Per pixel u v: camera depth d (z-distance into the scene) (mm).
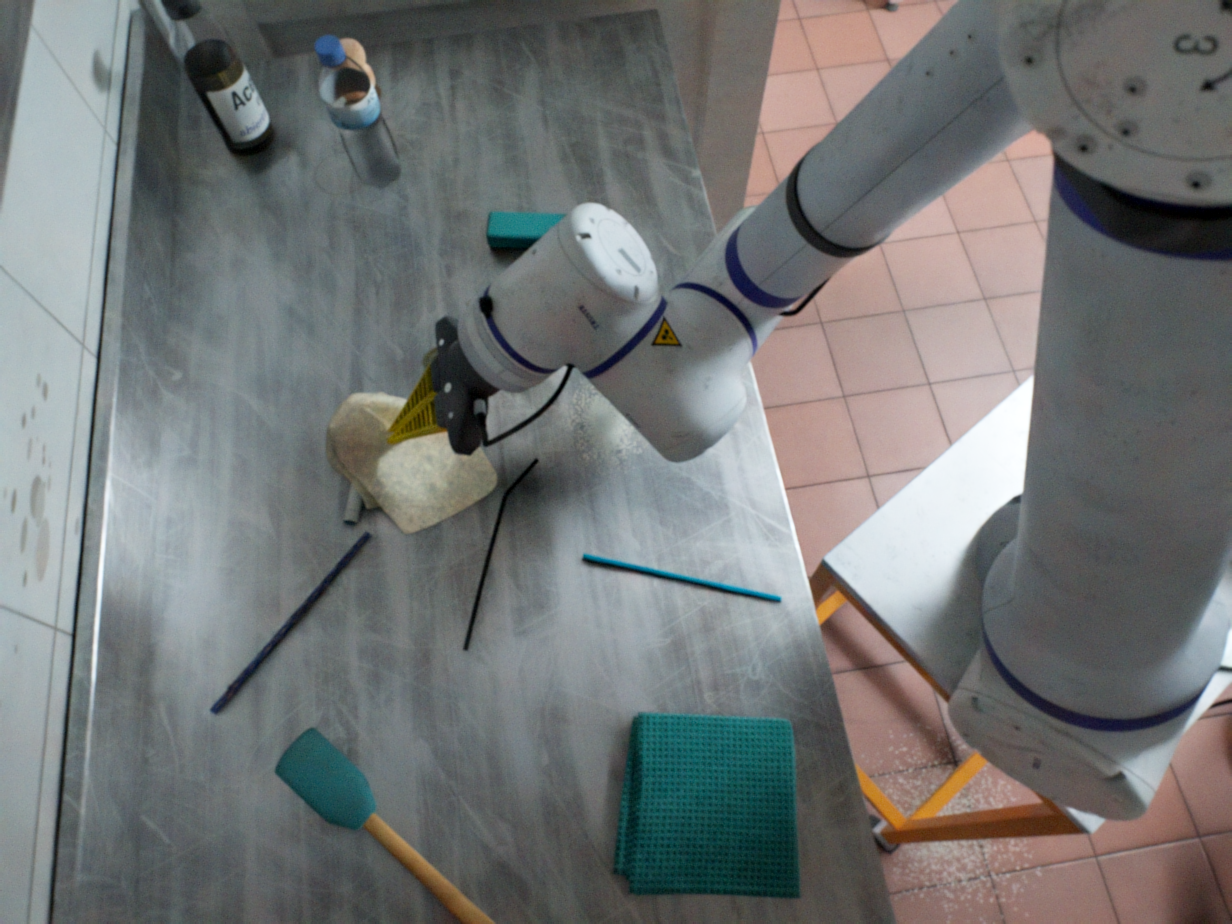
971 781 1655
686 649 886
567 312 734
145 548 918
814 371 2021
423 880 796
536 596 911
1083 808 718
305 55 1237
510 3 1348
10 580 732
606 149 1155
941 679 932
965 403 1980
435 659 887
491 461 975
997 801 1639
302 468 976
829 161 615
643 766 823
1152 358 358
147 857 816
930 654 942
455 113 1186
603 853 811
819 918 786
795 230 676
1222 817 1620
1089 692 593
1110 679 586
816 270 706
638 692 870
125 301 957
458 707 867
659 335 752
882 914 786
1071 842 1608
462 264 1084
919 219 2192
